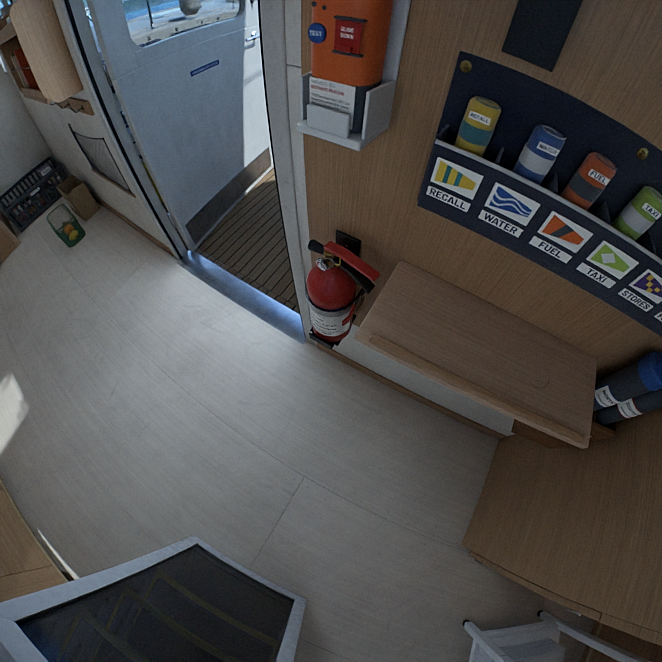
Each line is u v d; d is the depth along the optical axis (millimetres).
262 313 1317
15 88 999
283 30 318
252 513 856
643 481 382
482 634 575
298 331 1293
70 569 516
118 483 791
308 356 1240
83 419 885
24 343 971
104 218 1520
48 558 476
